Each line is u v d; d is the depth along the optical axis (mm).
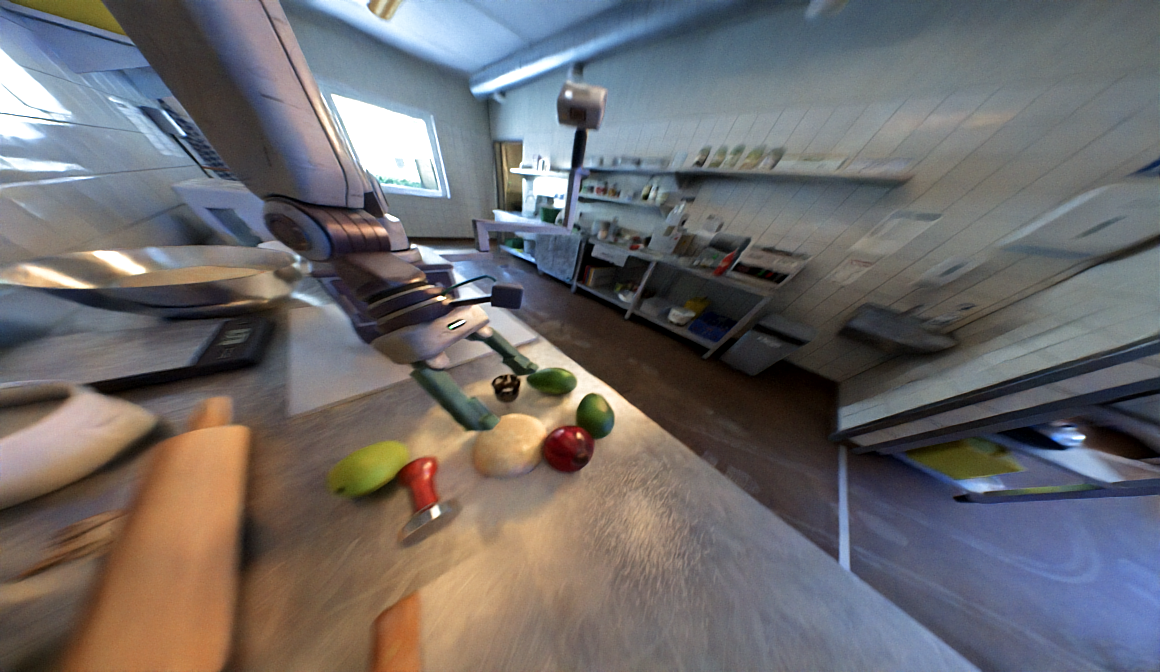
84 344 344
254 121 103
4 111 533
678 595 225
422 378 166
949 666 210
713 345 1896
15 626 164
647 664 188
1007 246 1147
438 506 224
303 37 2303
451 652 176
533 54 2073
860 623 226
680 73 1756
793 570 254
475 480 286
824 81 1323
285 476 262
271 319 501
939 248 1284
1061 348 849
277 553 211
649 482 315
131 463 253
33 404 248
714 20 1277
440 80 3036
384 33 2387
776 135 1538
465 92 3251
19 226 447
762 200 1725
